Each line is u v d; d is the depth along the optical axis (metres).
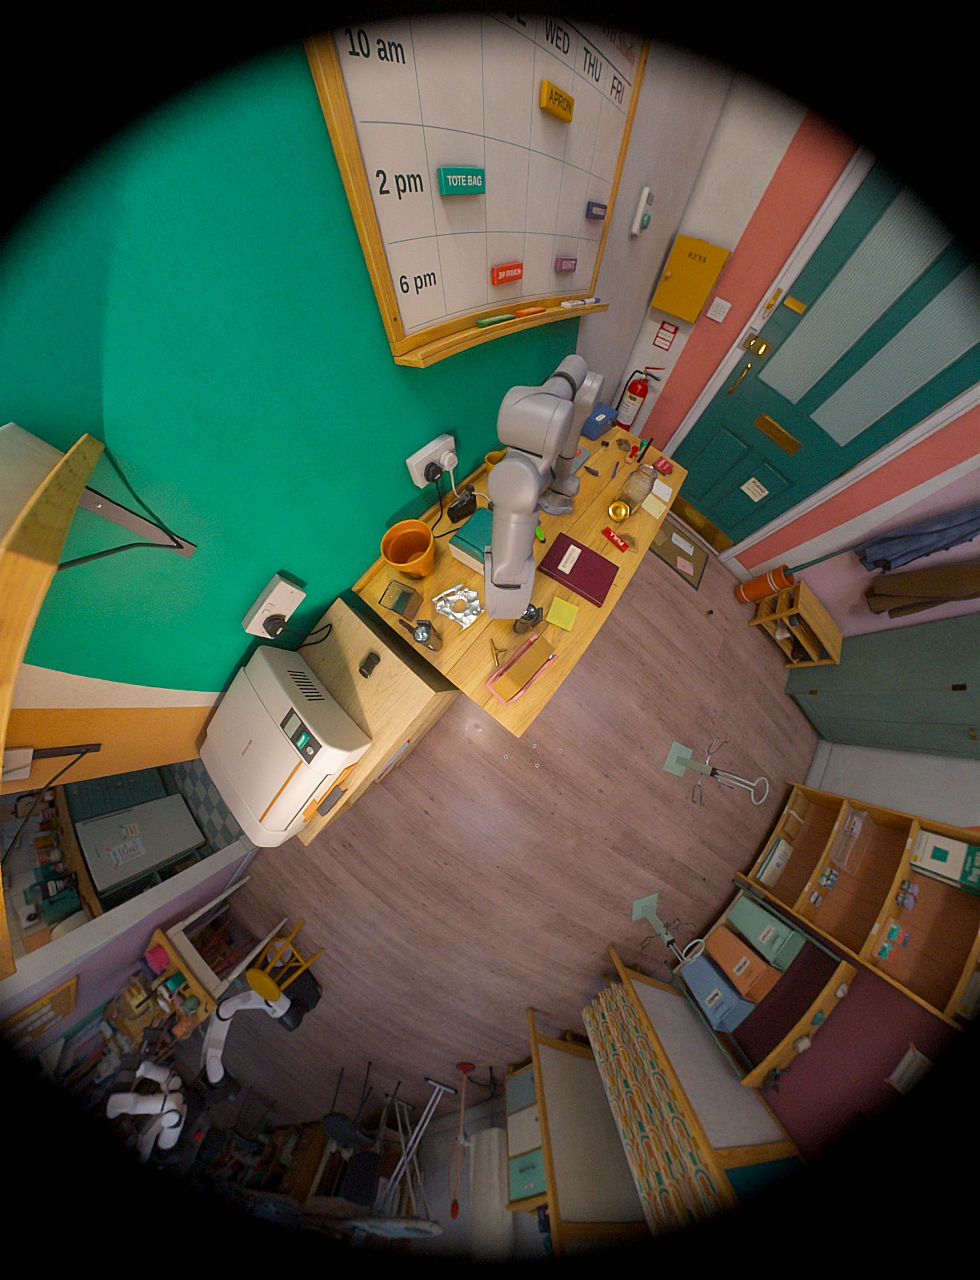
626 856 1.052
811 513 0.682
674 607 1.364
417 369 0.321
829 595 0.817
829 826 0.646
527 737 1.256
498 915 1.009
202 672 0.350
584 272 0.280
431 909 1.032
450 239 0.139
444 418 0.468
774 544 0.983
